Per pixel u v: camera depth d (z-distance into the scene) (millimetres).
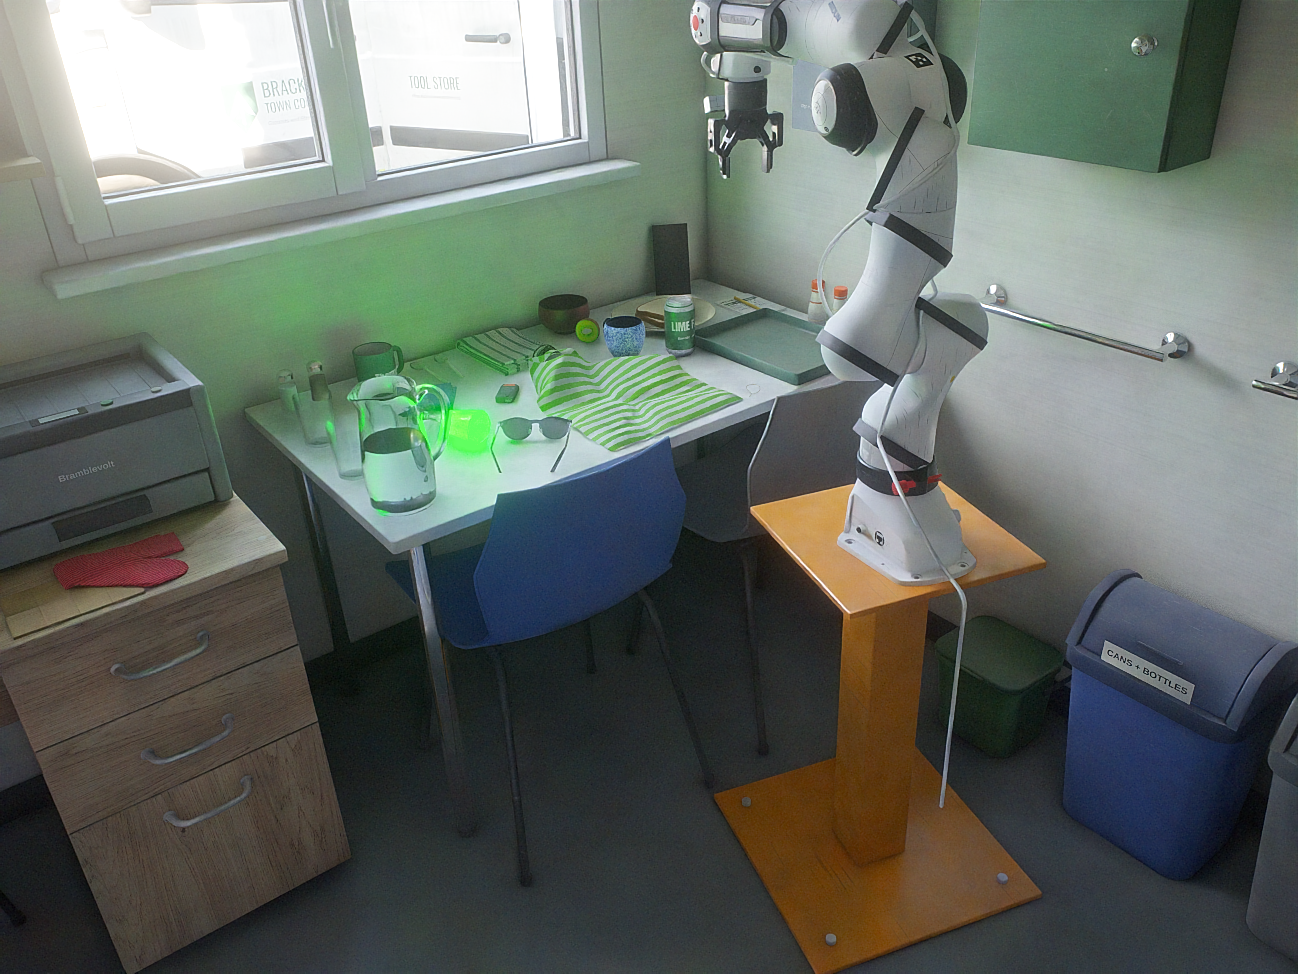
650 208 2650
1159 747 1849
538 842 2097
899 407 1578
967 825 2069
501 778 2256
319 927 1944
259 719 1809
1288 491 1796
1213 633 1796
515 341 2409
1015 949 1838
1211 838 1924
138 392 1718
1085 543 2157
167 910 1834
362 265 2248
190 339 2089
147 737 1696
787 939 1876
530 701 2471
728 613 2741
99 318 1976
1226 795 1862
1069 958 1819
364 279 2262
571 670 2565
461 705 2470
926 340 1512
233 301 2113
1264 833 1757
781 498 2087
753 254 2676
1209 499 1913
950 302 1535
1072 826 2072
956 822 2077
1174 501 1969
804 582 2849
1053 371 2087
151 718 1688
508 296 2492
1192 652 1791
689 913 1934
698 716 2399
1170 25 1560
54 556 1711
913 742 1890
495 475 1888
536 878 2019
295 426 2110
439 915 1955
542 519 1722
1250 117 1656
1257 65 1625
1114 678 1860
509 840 2105
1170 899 1914
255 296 2136
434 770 2286
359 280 2256
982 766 2224
